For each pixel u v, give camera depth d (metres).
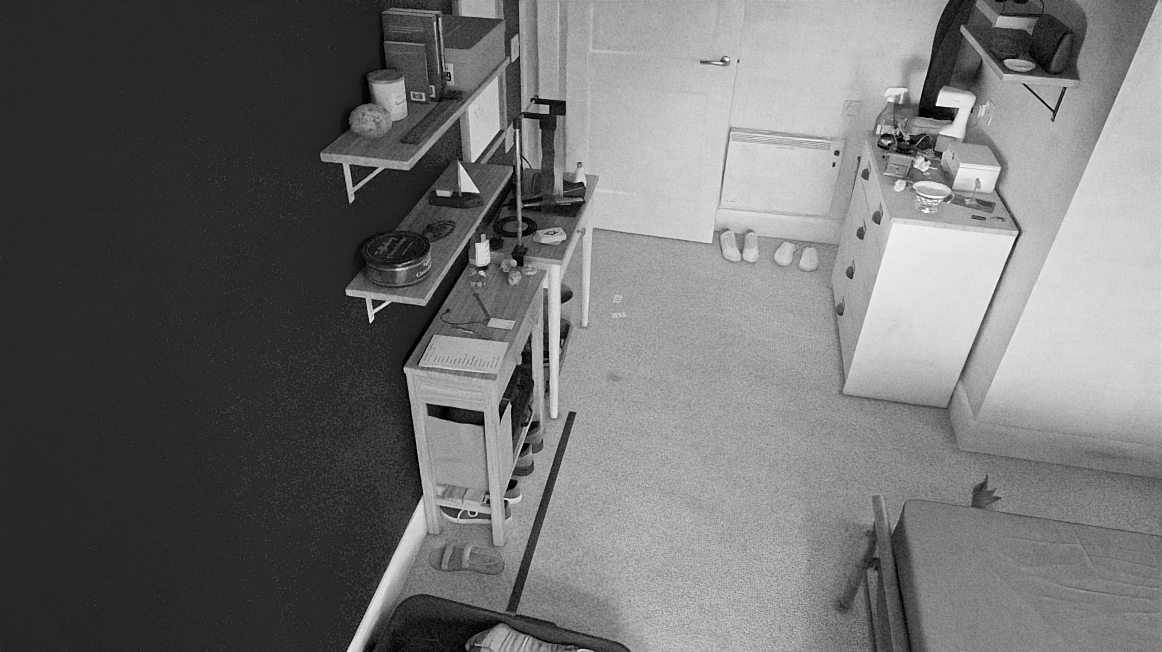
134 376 1.145
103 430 1.097
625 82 3.878
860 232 3.273
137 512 1.190
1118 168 2.300
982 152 3.003
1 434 0.929
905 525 2.019
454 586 2.439
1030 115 2.791
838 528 2.670
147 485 1.205
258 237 1.419
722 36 3.644
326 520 1.863
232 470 1.435
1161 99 2.168
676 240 4.333
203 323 1.292
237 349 1.400
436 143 2.257
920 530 2.003
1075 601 1.834
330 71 1.595
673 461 2.916
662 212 4.250
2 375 0.920
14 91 0.884
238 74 1.294
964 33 2.926
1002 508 2.762
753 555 2.567
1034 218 2.642
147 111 1.098
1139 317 2.562
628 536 2.620
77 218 1.000
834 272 3.864
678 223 4.266
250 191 1.374
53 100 0.939
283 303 1.537
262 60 1.356
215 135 1.256
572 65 3.889
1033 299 2.600
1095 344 2.652
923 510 2.059
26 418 0.962
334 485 1.882
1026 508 2.764
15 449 0.952
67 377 1.019
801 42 3.775
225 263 1.330
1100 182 2.334
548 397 3.201
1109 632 1.767
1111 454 2.883
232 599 1.492
